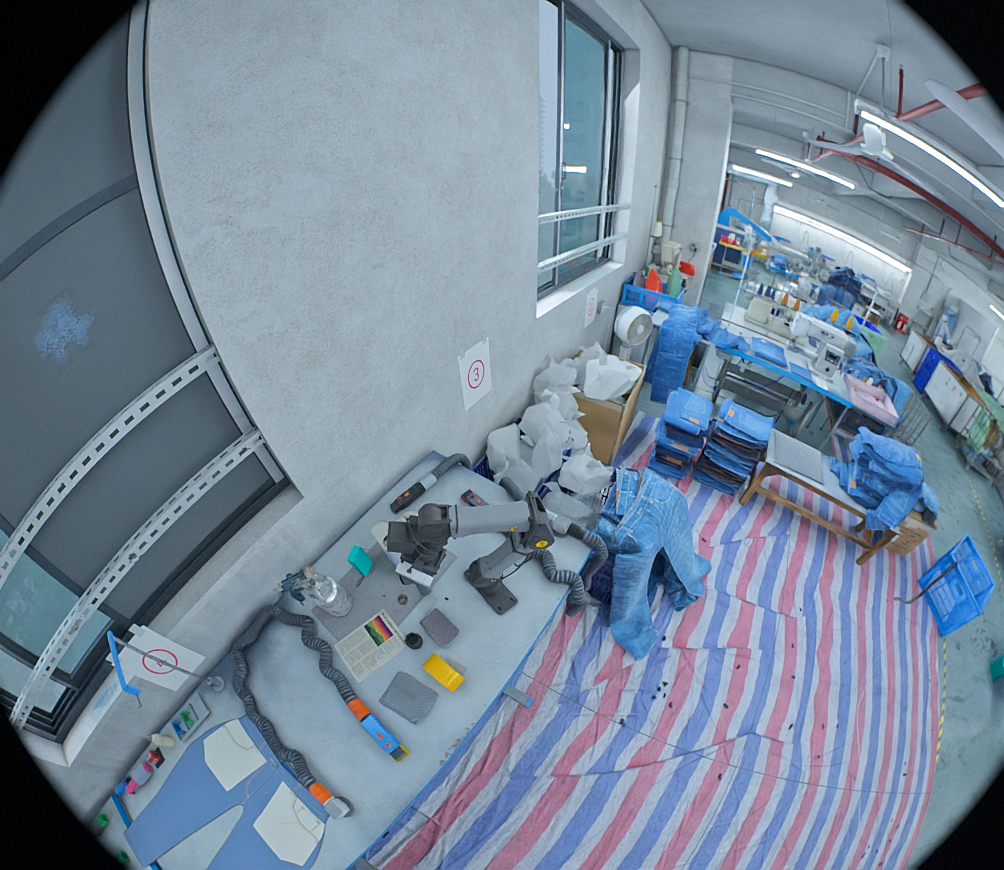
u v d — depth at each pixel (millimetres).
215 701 606
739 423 1873
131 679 400
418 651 853
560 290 2171
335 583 872
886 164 2069
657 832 770
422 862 678
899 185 2029
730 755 993
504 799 958
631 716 1229
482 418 1753
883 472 1287
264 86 327
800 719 1021
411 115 672
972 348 3617
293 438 855
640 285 2911
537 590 1004
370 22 374
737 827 684
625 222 2503
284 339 722
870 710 884
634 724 1199
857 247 5964
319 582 824
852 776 635
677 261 3123
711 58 1635
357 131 585
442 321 1219
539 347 1994
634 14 1070
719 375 3037
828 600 1487
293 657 785
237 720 583
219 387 675
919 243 4260
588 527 1736
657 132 2266
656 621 1579
